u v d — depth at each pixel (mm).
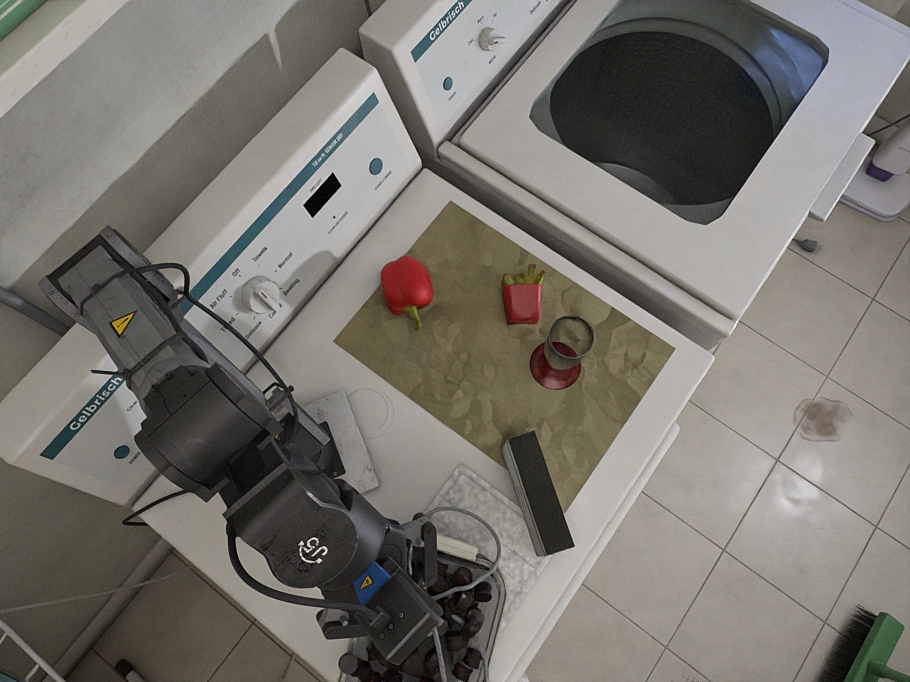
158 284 622
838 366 1863
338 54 883
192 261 794
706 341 991
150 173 877
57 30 396
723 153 1419
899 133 1836
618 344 938
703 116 1411
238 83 916
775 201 991
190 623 1684
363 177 941
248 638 1672
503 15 1018
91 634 1638
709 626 1664
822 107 1039
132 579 1649
